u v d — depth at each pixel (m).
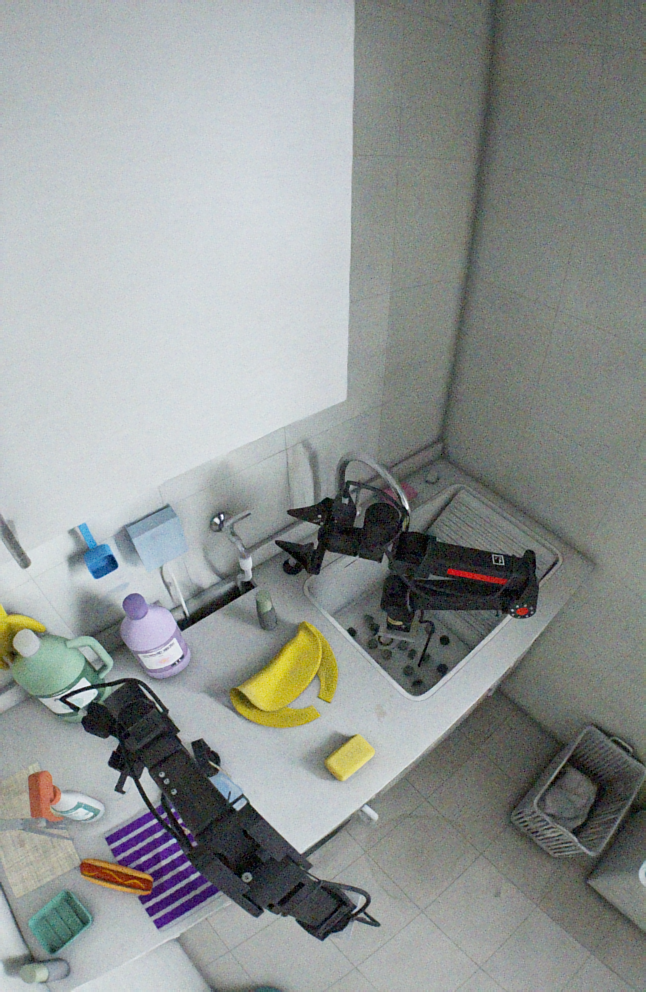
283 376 0.483
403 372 1.141
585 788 1.342
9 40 0.156
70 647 0.748
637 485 0.957
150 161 0.271
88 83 0.207
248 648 0.991
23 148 0.209
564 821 1.260
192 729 0.847
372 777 0.784
